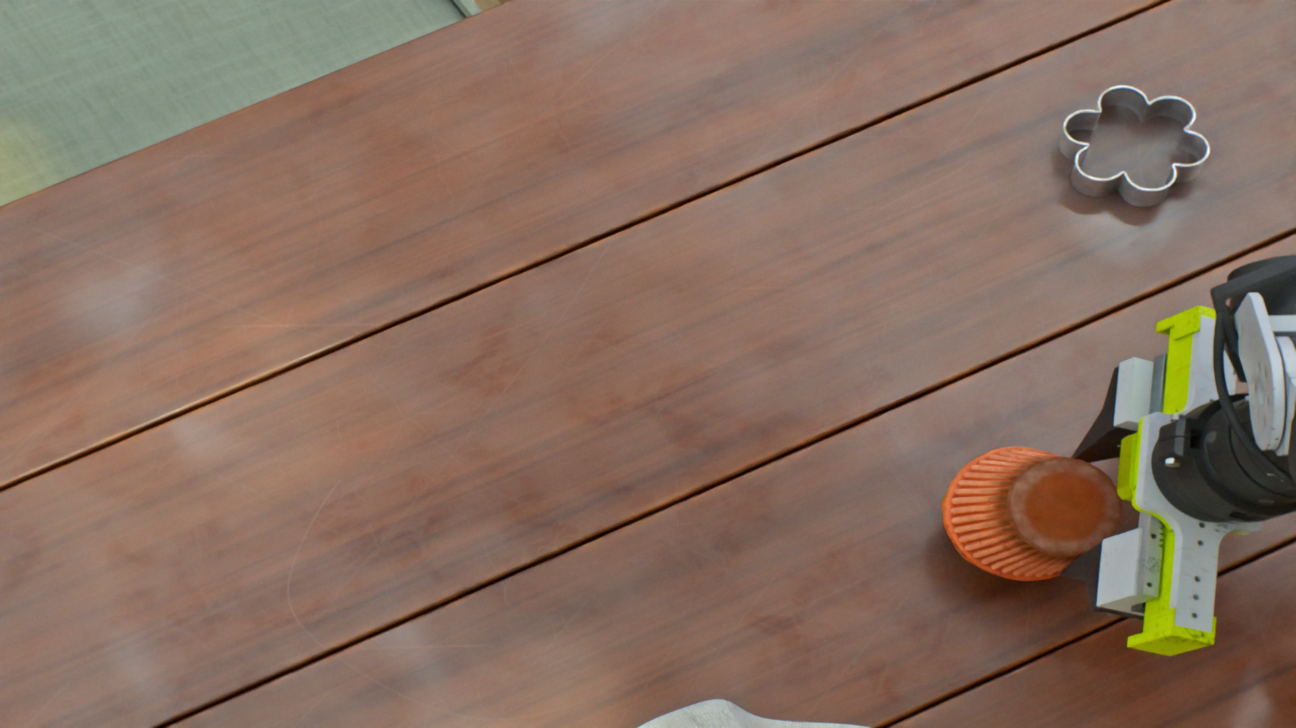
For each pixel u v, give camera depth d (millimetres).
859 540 1727
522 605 1711
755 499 1735
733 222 1799
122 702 1689
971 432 1751
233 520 1728
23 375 1759
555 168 1810
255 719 1686
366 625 1706
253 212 1798
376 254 1789
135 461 1740
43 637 1702
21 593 1711
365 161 1811
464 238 1793
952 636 1707
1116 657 1703
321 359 1764
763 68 1836
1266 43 1845
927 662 1701
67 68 2191
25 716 1685
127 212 1797
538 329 1772
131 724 1684
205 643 1701
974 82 1840
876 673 1699
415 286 1782
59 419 1749
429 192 1804
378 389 1758
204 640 1702
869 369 1765
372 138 1816
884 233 1797
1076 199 1806
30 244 1789
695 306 1779
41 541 1722
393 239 1793
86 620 1706
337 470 1740
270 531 1726
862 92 1831
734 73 1834
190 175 1806
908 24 1848
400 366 1763
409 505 1732
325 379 1760
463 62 1836
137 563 1718
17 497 1732
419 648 1701
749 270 1787
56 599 1710
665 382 1761
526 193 1804
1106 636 1708
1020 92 1832
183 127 2185
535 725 1686
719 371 1764
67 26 2202
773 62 1837
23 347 1765
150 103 2188
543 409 1754
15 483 1738
